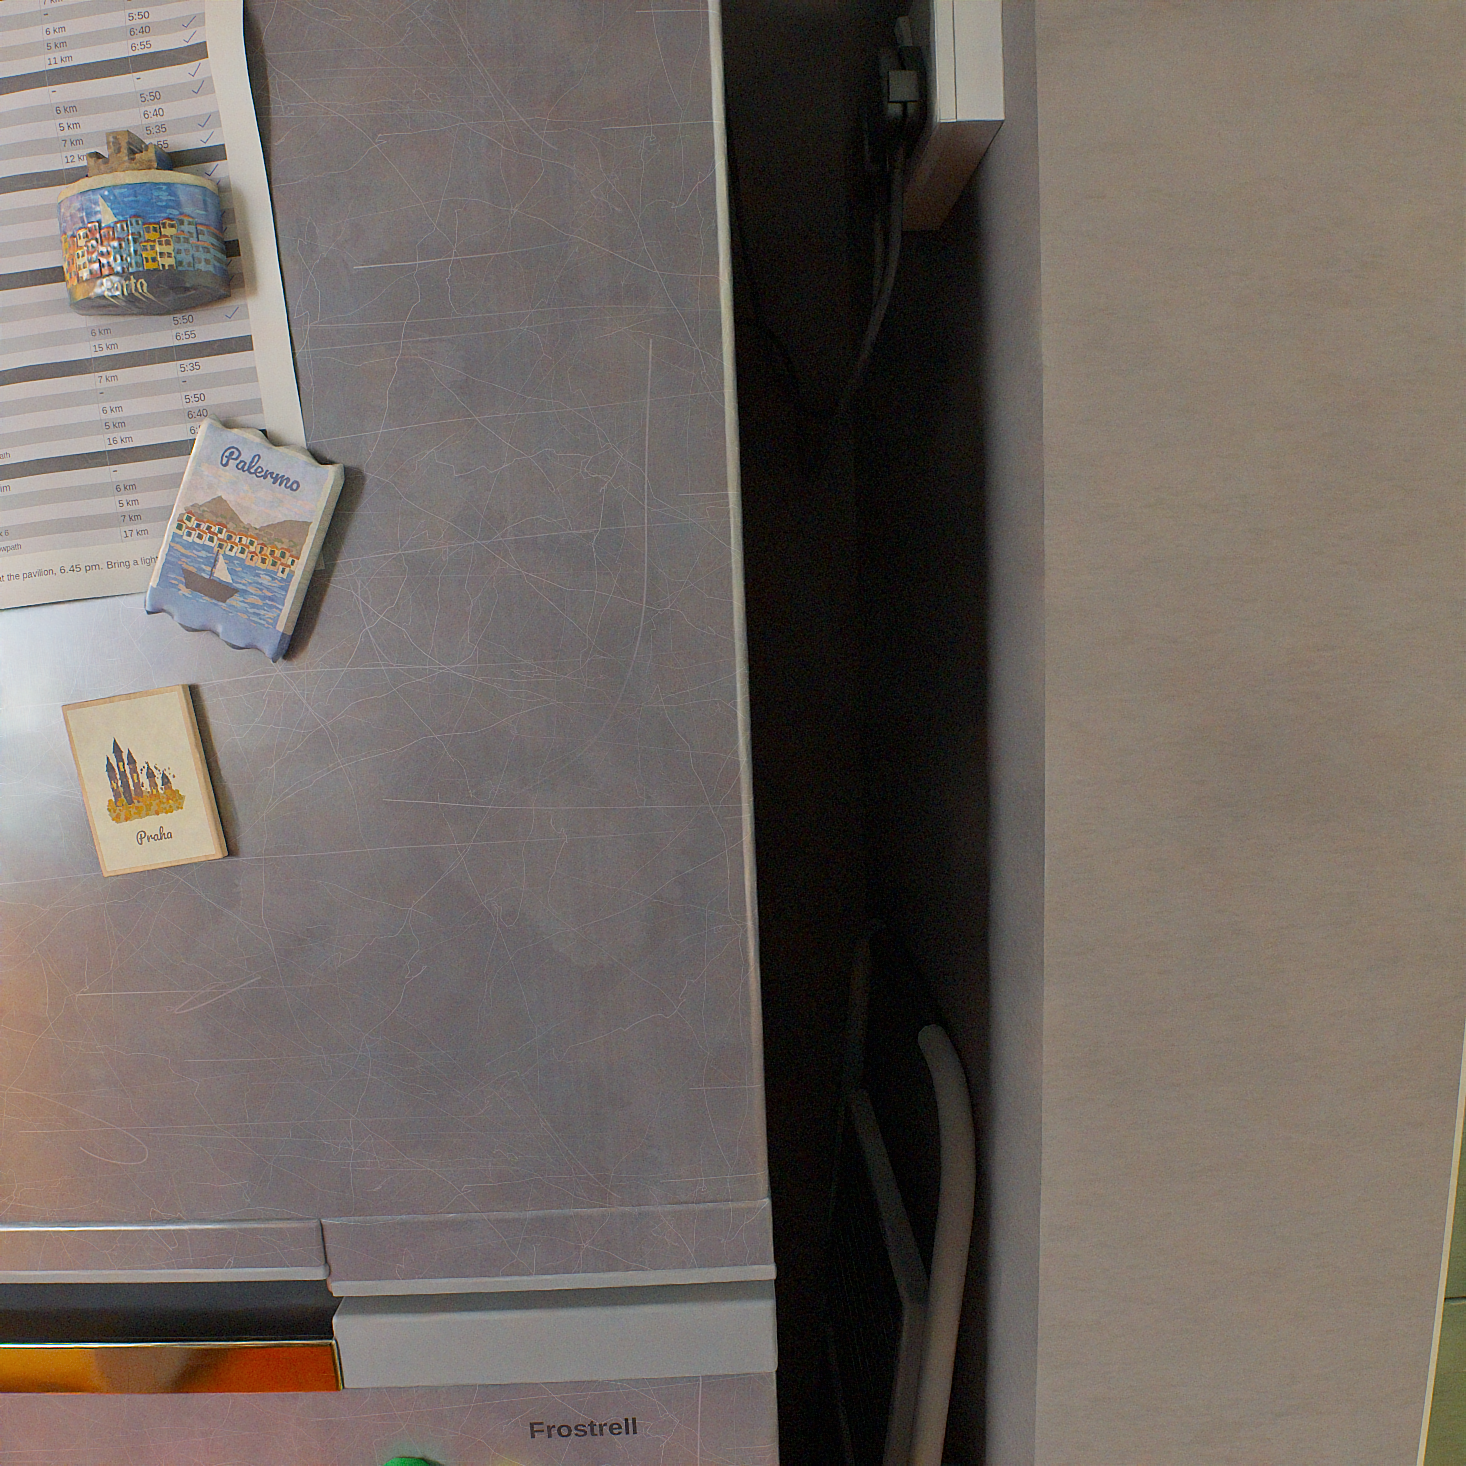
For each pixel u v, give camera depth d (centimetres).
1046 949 47.3
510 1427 43.0
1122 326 43.5
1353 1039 48.3
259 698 38.4
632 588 38.2
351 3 35.1
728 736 39.0
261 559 36.7
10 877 39.2
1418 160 42.7
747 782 39.4
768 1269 42.0
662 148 36.0
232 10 34.7
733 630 38.5
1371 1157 49.2
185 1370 42.0
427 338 36.8
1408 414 44.3
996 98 46.5
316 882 39.5
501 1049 40.6
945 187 54.5
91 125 35.4
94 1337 42.3
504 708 38.7
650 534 37.9
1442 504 44.8
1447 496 44.8
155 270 34.0
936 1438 61.6
